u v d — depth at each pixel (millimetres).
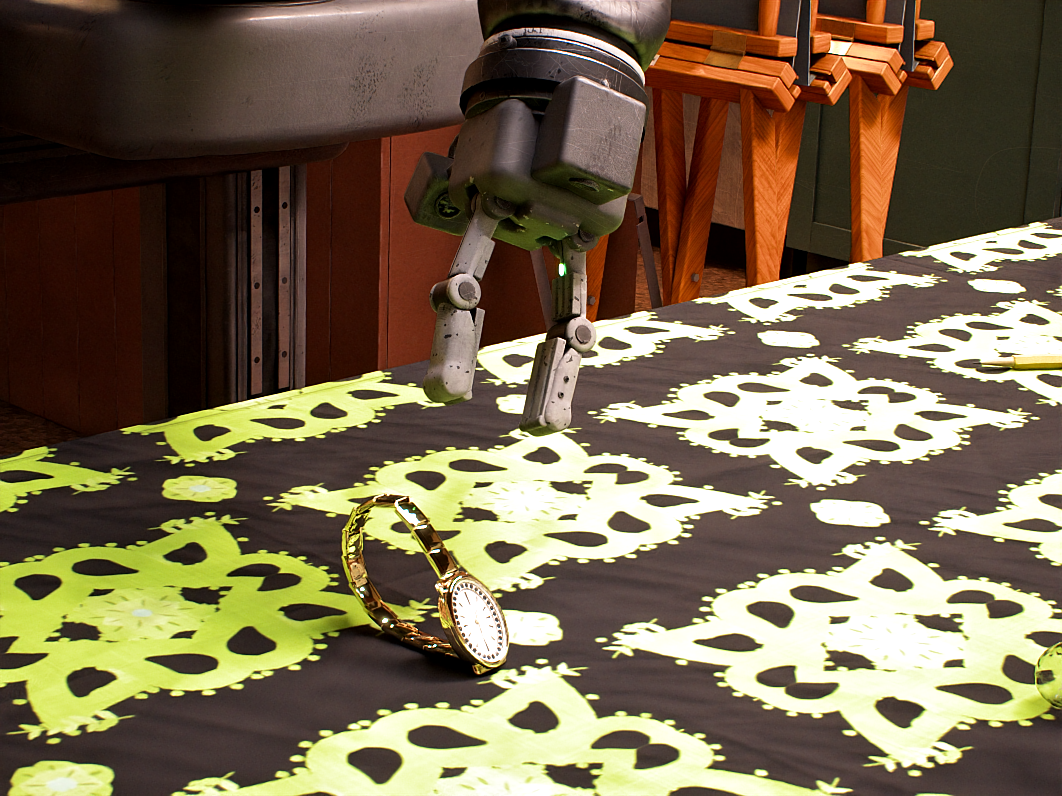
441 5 1471
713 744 732
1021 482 996
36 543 883
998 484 992
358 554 814
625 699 763
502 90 814
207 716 739
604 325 1225
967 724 754
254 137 1389
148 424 1031
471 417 1058
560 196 812
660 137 3032
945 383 1141
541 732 736
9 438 3481
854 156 2801
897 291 1320
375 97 1441
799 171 4407
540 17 823
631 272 3277
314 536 901
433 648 791
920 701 770
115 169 1594
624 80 818
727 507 951
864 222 2830
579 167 792
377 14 1430
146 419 1853
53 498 932
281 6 1391
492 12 834
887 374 1153
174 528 904
